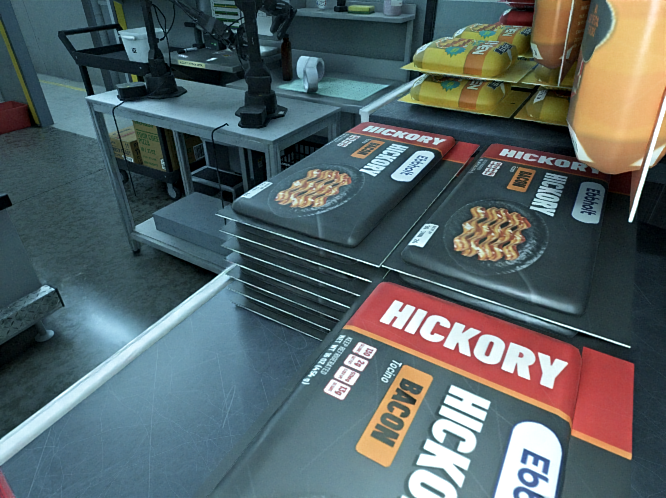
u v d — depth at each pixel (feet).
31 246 8.367
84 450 0.996
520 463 0.590
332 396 0.675
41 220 9.174
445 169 1.469
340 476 0.575
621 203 1.269
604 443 0.650
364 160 1.449
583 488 0.596
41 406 5.431
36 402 5.479
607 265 1.018
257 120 5.498
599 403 0.707
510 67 1.950
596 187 1.281
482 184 1.298
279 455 0.599
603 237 1.118
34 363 5.995
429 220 1.129
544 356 0.748
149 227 7.996
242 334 1.295
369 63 7.565
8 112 13.365
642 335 1.296
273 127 5.564
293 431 0.628
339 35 7.717
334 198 1.222
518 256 0.989
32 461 0.975
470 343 0.771
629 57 0.480
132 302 7.032
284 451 0.603
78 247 8.340
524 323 0.926
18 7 18.614
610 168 0.554
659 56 0.469
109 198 10.000
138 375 1.170
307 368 0.764
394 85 7.177
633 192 0.557
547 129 1.807
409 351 0.751
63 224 9.042
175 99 6.605
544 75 1.710
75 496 0.913
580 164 1.425
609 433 0.663
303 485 0.565
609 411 0.695
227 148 10.024
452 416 0.647
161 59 6.747
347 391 0.683
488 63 1.789
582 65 0.555
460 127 1.830
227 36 6.403
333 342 0.775
